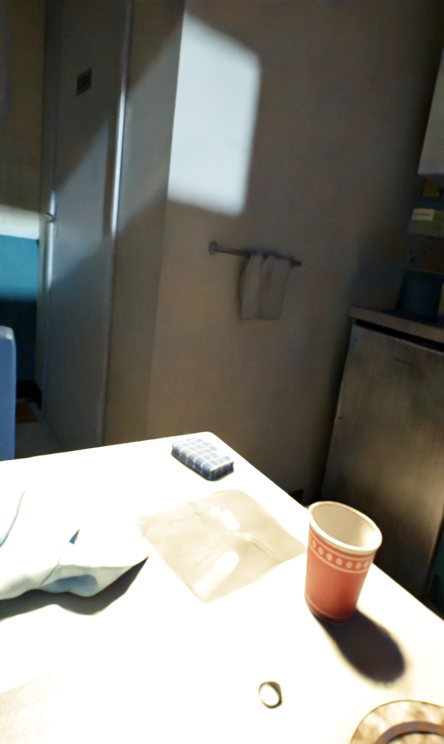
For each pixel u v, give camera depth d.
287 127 1.587
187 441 0.729
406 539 1.687
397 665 0.403
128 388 1.647
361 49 1.716
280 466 2.043
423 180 2.187
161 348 1.488
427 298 1.740
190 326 1.539
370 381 1.802
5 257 2.645
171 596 0.432
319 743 0.325
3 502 0.481
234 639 0.398
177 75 1.298
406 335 1.782
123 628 0.388
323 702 0.356
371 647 0.417
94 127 1.867
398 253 2.209
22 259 2.705
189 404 1.621
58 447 2.370
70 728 0.302
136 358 1.582
